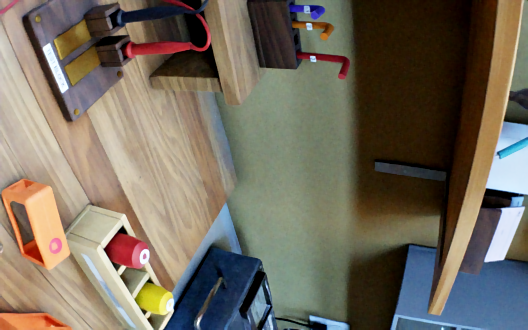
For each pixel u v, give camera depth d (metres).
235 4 0.408
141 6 0.457
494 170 0.391
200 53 0.518
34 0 0.315
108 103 0.438
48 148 0.367
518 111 0.462
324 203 0.734
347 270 0.847
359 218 0.725
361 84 0.543
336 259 0.835
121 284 0.412
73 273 0.417
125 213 0.493
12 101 0.318
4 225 0.326
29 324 0.354
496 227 0.434
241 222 0.876
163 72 0.494
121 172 0.476
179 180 0.599
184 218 0.625
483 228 0.444
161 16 0.342
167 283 0.601
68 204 0.402
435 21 0.438
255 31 0.452
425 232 0.681
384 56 0.500
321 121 0.615
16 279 0.342
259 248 0.919
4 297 0.328
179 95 0.565
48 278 0.382
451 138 0.537
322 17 0.499
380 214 0.697
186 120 0.592
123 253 0.383
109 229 0.391
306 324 1.100
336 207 0.729
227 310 0.672
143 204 0.525
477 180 0.333
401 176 0.622
